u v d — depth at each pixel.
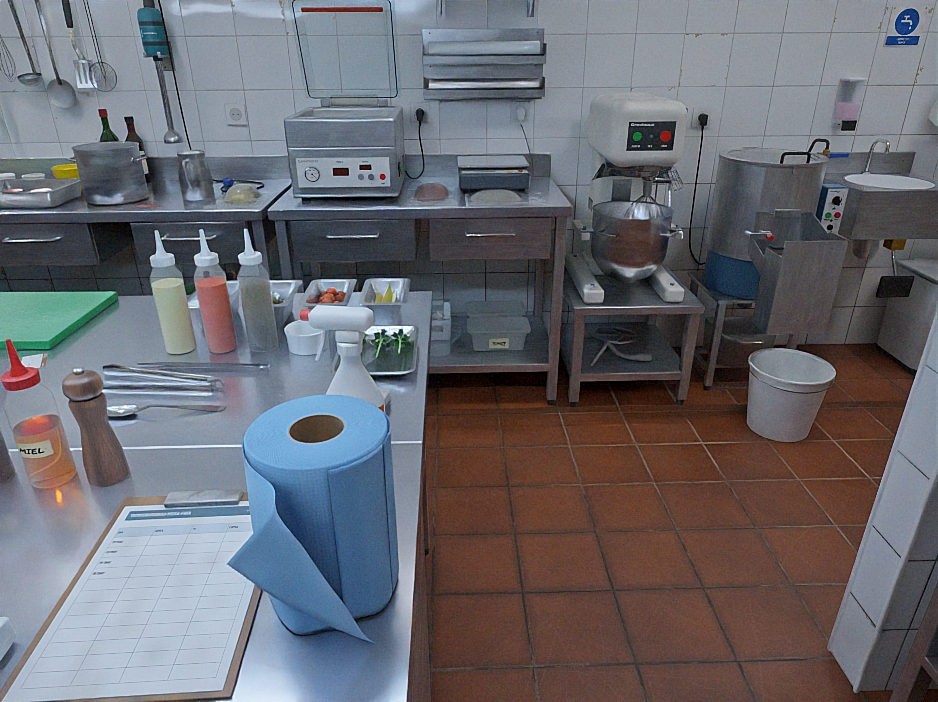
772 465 2.403
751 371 2.546
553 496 2.247
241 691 0.649
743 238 2.625
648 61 2.749
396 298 1.514
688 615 1.780
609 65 2.752
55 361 1.322
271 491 0.625
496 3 2.640
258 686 0.654
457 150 2.882
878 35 2.733
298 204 2.445
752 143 2.907
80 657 0.680
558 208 2.403
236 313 1.550
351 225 2.424
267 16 2.635
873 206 2.639
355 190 2.457
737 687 1.582
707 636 1.717
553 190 2.648
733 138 2.895
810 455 2.459
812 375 2.603
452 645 1.696
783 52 2.750
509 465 2.411
